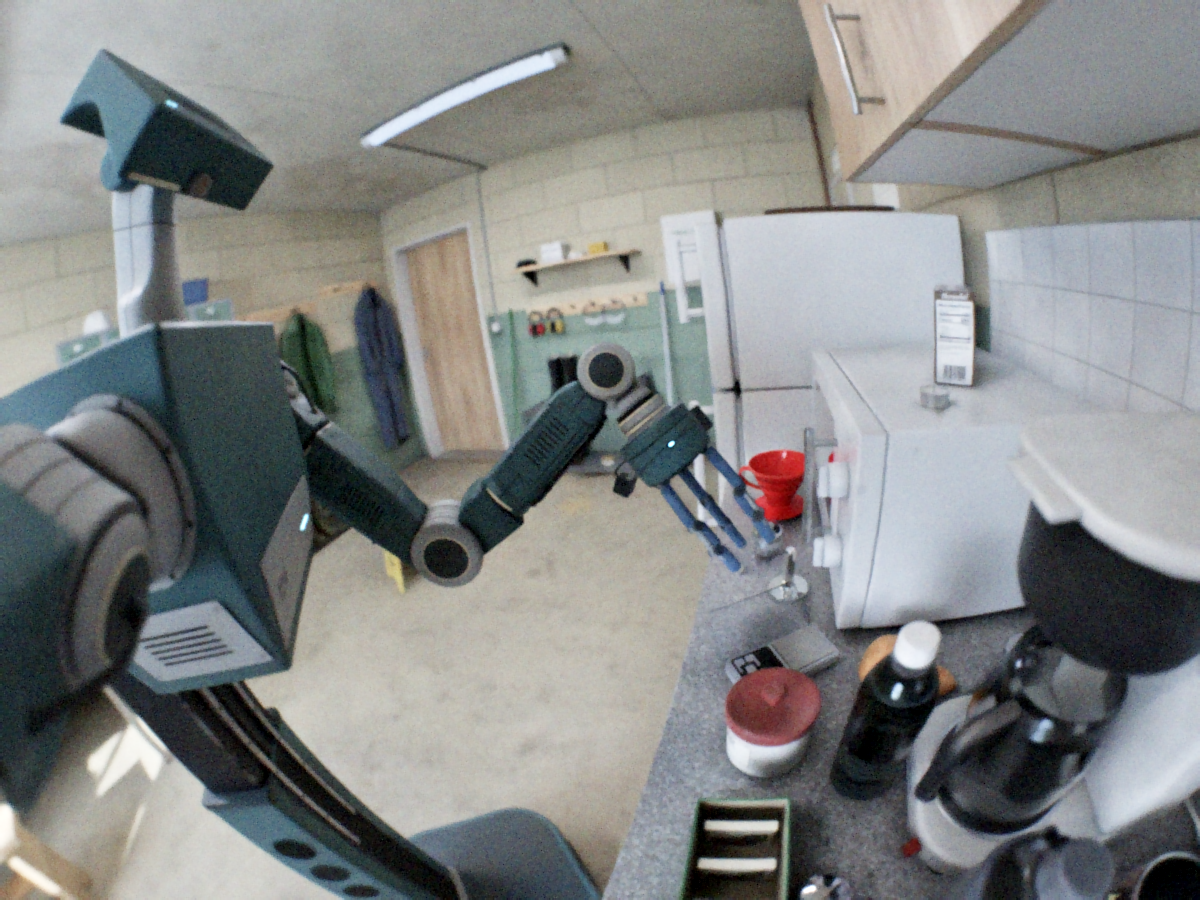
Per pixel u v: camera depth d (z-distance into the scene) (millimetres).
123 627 86
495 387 3772
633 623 1785
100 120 109
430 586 2155
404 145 2223
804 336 894
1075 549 124
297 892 478
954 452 365
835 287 842
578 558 2326
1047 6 89
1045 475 150
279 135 1433
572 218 3140
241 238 2192
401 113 1746
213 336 220
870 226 778
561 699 1402
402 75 1394
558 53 1482
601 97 2175
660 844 257
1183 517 76
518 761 1127
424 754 1125
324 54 999
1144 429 146
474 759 1126
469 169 3113
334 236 3089
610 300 3241
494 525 545
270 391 345
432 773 1048
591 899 519
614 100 2245
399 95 1570
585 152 2946
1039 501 137
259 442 289
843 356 716
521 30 1297
